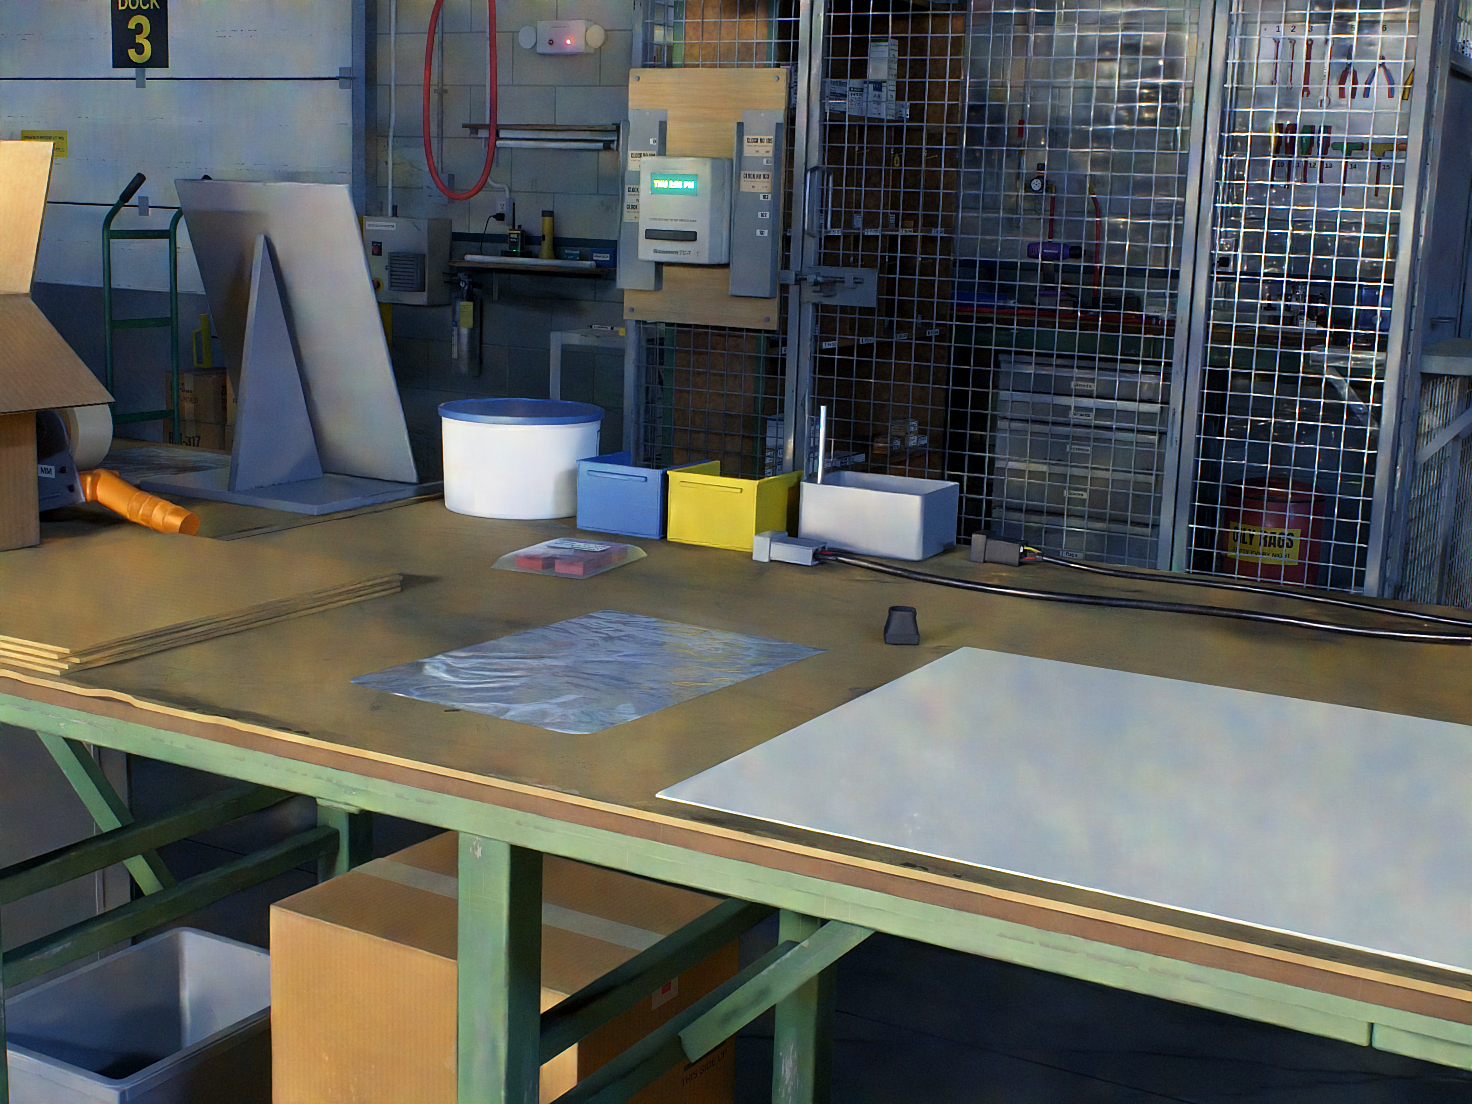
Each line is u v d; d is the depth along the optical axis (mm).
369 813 2342
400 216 7785
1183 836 1117
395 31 7660
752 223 4585
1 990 1869
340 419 2260
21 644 1422
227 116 8066
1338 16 5881
